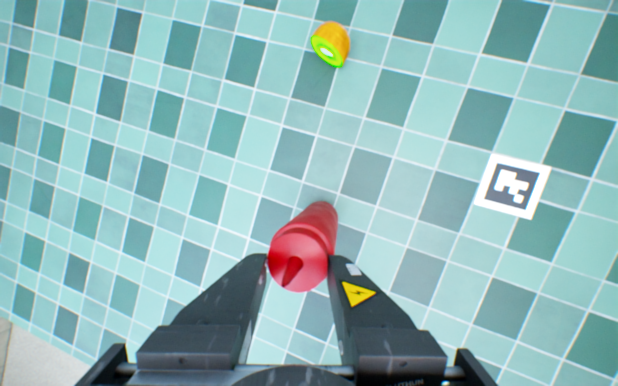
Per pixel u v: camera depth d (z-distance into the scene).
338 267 0.145
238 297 0.113
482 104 0.282
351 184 0.318
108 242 0.403
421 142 0.298
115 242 0.400
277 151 0.335
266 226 0.345
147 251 0.388
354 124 0.312
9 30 0.416
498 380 0.298
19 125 0.425
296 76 0.323
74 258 0.419
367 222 0.317
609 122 0.260
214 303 0.109
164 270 0.384
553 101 0.269
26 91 0.417
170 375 0.075
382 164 0.309
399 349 0.081
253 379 0.063
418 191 0.302
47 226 0.427
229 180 0.352
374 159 0.310
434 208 0.300
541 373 0.288
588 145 0.265
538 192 0.277
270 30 0.326
